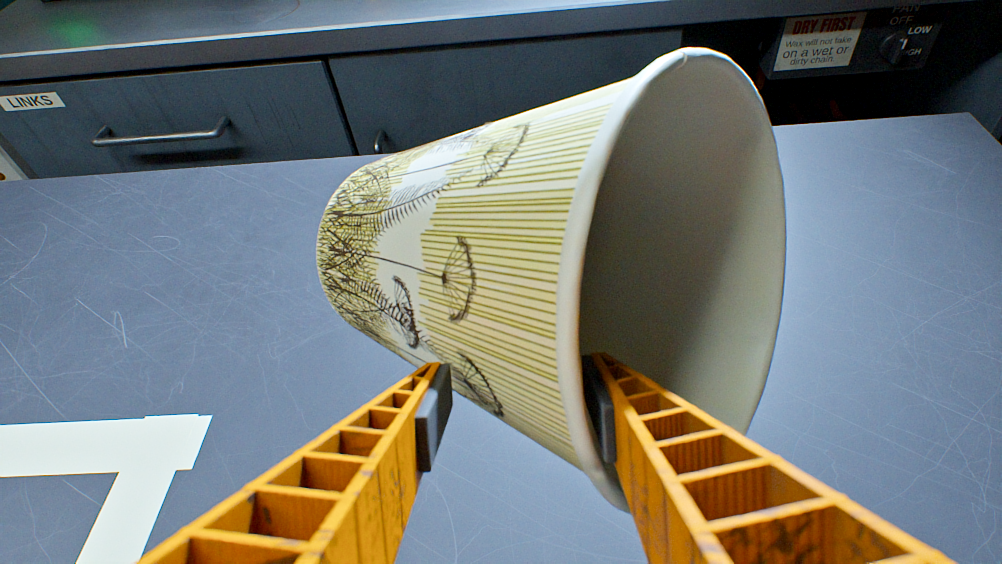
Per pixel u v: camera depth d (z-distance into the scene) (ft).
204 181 1.813
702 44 4.386
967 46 2.853
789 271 1.342
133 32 2.480
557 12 2.267
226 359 1.320
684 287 0.531
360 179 0.549
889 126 1.678
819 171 1.572
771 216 0.470
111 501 1.109
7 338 1.430
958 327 1.197
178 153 2.834
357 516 0.201
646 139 0.485
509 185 0.353
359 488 0.207
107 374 1.323
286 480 0.231
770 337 0.480
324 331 1.350
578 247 0.287
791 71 2.527
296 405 1.219
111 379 1.312
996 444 1.027
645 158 0.503
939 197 1.461
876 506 0.975
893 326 1.214
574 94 2.560
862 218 1.436
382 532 0.231
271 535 0.212
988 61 2.724
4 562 1.049
